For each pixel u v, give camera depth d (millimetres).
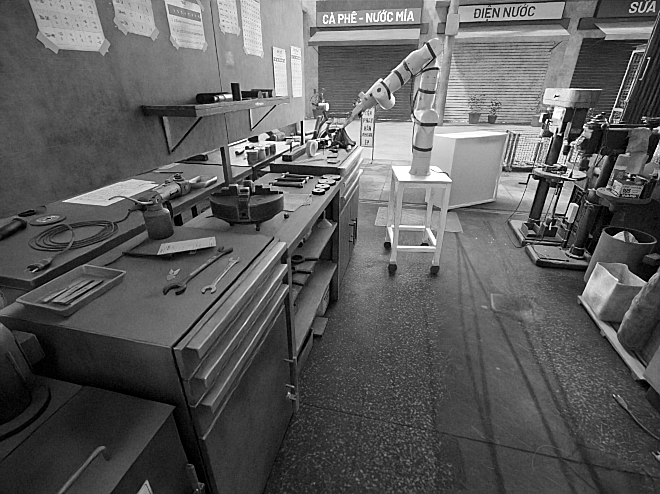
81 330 626
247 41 1549
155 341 600
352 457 1250
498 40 9859
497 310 2059
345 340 1817
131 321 650
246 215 1075
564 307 2088
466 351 1744
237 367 758
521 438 1318
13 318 660
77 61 791
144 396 672
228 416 793
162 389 646
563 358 1701
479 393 1509
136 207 1147
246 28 1528
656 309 1563
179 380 623
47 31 720
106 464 509
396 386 1543
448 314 2023
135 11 933
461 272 2470
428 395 1499
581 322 1957
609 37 9258
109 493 473
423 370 1629
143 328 631
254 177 1880
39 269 814
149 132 1030
